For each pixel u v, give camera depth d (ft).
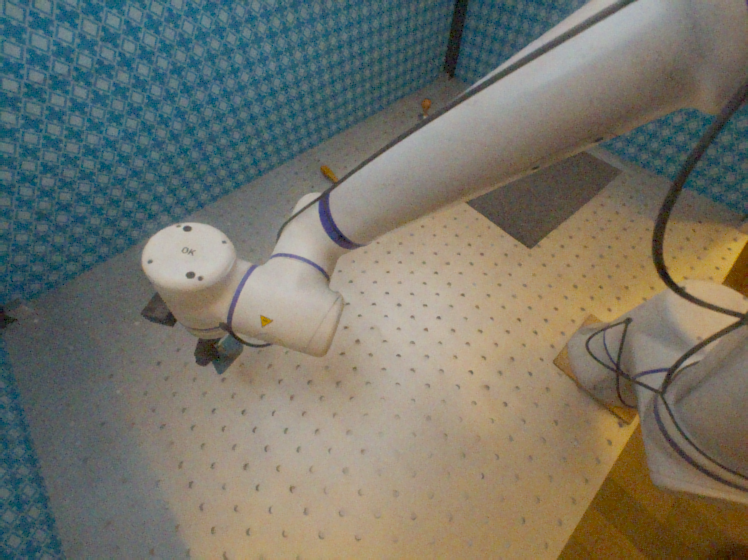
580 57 0.672
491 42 4.065
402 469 2.107
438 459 2.134
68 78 2.101
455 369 2.452
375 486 2.059
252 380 2.472
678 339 1.624
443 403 2.359
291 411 2.311
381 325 2.658
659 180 3.525
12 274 2.597
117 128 2.454
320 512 1.992
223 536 1.937
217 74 2.688
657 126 3.316
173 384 2.428
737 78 0.563
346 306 2.758
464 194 1.011
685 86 0.628
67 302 2.826
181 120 2.724
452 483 2.061
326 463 2.133
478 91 0.690
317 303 1.345
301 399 2.354
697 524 4.081
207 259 1.188
